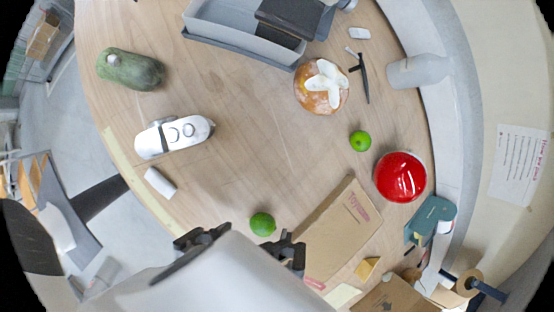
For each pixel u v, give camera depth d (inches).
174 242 5.14
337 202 11.52
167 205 8.81
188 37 7.61
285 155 10.91
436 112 13.47
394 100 13.71
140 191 8.08
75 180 25.48
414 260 22.89
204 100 8.93
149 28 6.82
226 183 9.93
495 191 9.29
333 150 12.02
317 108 9.39
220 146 9.57
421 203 18.47
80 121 25.42
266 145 10.44
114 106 6.86
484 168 10.83
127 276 33.68
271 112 10.28
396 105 13.87
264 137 10.34
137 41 6.70
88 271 24.06
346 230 12.29
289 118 10.68
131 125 7.52
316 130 11.38
